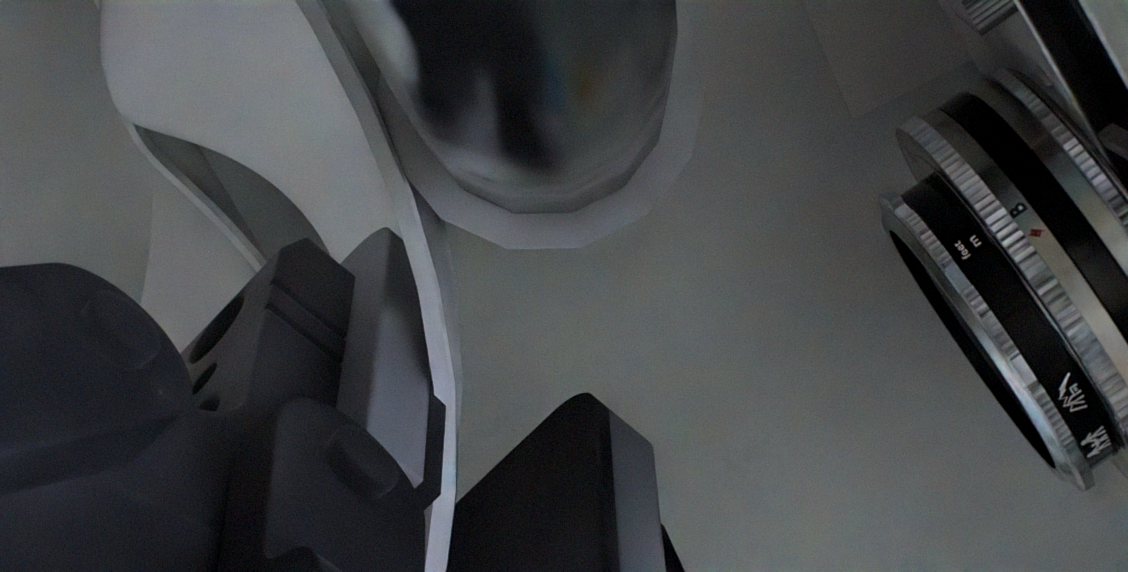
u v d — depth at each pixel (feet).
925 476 1.117
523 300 1.035
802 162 1.034
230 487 0.470
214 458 0.478
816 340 1.074
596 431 0.609
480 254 1.021
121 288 0.994
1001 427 1.114
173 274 0.964
